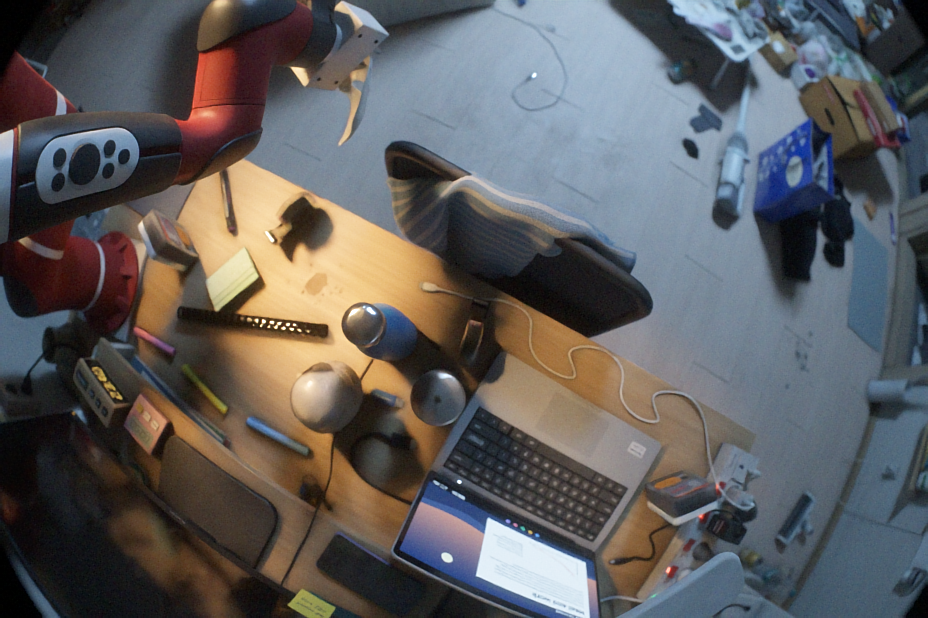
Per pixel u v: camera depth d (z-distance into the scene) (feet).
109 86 4.952
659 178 5.007
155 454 1.862
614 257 1.930
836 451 4.734
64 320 3.025
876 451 4.307
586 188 4.951
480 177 1.886
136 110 4.904
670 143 5.070
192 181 1.154
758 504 4.627
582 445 2.242
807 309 4.928
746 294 4.903
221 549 1.482
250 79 1.166
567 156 4.985
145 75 4.978
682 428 2.324
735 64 5.313
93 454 1.377
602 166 4.989
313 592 1.828
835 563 3.919
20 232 0.558
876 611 2.276
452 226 2.323
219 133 1.139
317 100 4.966
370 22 1.615
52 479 0.989
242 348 2.284
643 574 2.222
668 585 2.118
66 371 2.193
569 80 5.106
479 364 2.324
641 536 2.249
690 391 4.753
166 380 2.241
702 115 5.143
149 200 2.338
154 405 1.873
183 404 2.159
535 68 5.107
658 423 2.322
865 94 4.180
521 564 1.824
